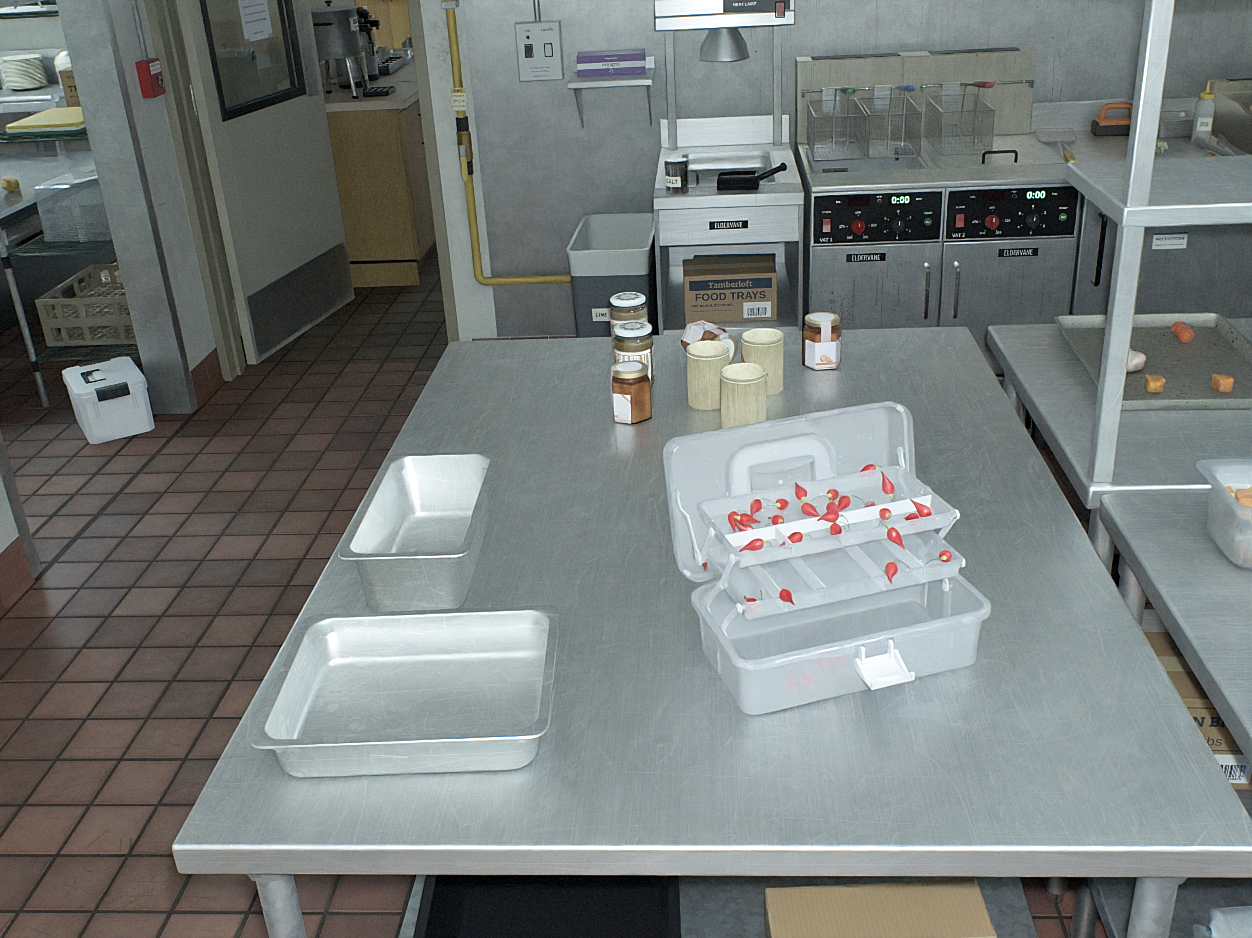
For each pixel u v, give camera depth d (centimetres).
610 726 141.6
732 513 148.8
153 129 449.8
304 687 147.4
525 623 153.7
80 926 239.1
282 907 137.3
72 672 319.1
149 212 444.6
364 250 611.2
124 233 447.3
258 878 134.3
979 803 126.8
